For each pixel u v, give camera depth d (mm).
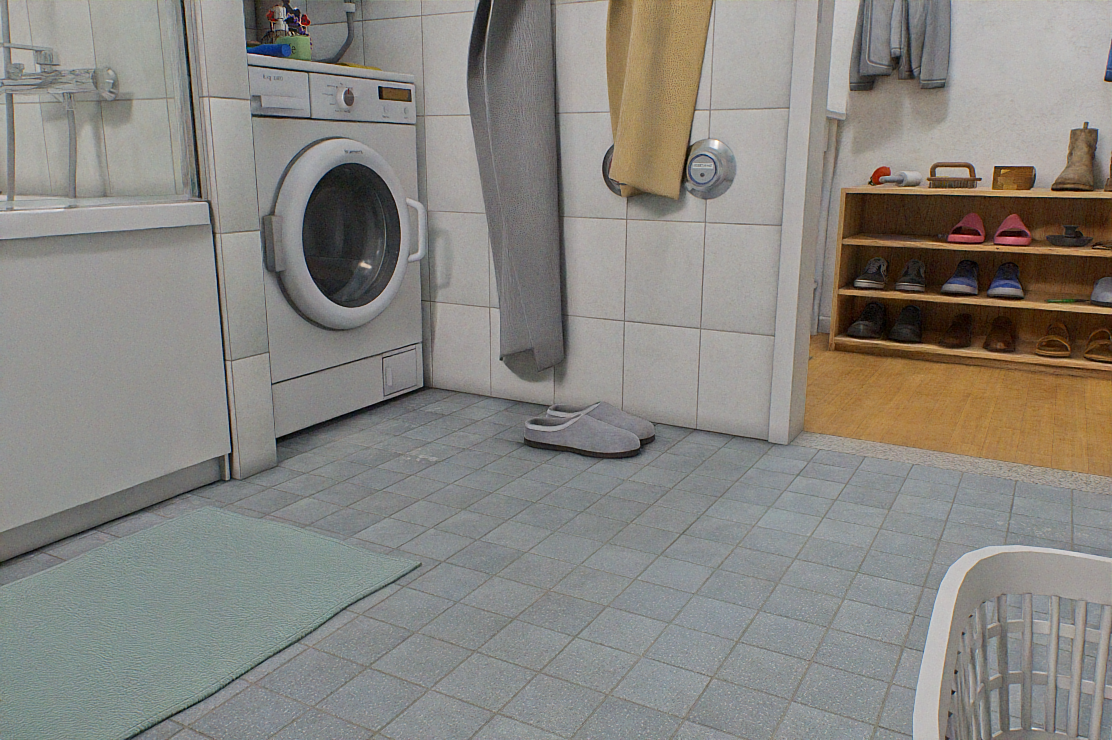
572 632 1251
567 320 2298
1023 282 3009
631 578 1413
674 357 2172
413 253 2397
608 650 1206
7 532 1461
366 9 2406
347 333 2209
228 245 1729
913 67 2992
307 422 2127
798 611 1312
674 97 2018
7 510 1429
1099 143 2853
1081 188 2642
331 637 1235
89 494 1549
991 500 1742
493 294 2394
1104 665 937
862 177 3219
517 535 1568
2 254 1375
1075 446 2070
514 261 2181
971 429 2194
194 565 1441
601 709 1078
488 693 1109
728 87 1976
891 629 1264
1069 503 1730
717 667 1167
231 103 1696
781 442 2071
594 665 1170
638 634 1247
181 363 1681
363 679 1137
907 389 2568
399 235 2279
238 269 1757
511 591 1367
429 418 2262
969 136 3026
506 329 2224
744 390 2102
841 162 3243
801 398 2130
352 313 2148
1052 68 2873
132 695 1095
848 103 3191
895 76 3099
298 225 1961
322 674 1148
